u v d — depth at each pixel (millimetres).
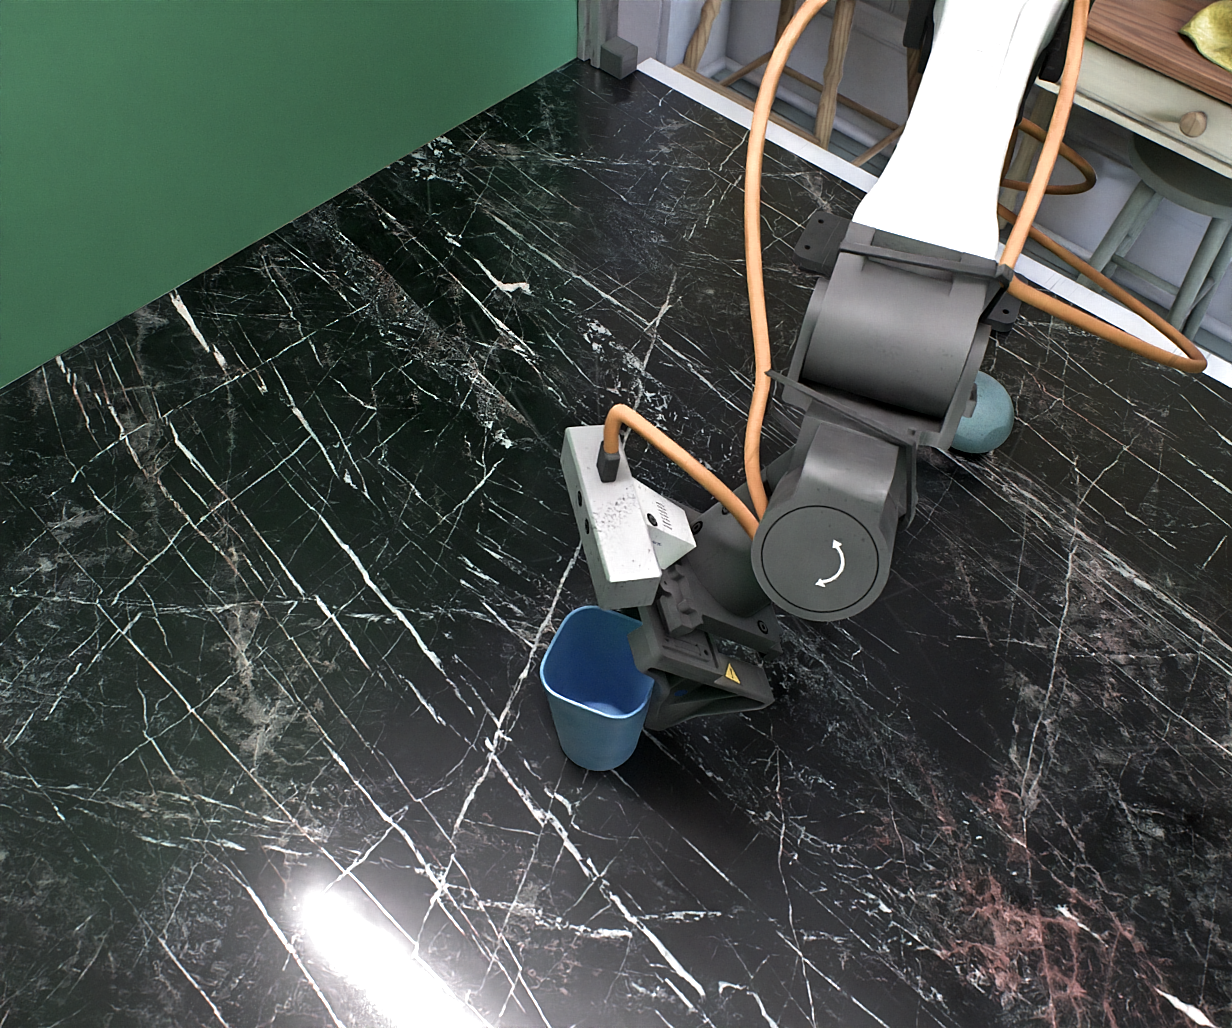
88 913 622
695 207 1029
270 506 797
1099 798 701
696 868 659
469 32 1024
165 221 880
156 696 704
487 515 804
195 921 623
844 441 468
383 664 727
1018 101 514
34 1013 590
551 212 1013
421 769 685
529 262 970
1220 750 726
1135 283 2392
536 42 1104
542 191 1030
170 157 851
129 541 772
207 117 857
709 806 682
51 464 808
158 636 729
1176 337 677
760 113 476
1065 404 906
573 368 897
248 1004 599
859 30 2513
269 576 762
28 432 824
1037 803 697
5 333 825
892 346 482
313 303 924
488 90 1088
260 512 794
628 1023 605
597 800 680
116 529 778
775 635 579
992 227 493
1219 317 2321
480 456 837
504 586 769
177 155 855
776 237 1011
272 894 635
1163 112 1628
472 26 1023
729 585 547
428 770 685
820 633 762
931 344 479
